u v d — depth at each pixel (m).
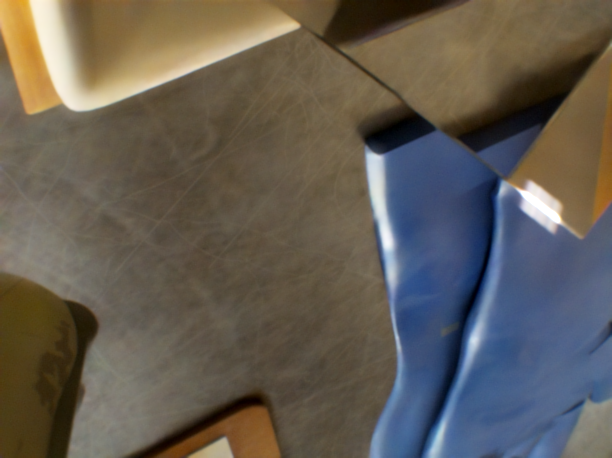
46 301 0.096
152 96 0.319
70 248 0.343
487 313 0.465
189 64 0.246
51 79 0.249
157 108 0.323
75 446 0.411
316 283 0.416
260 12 0.249
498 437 0.544
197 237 0.368
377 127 0.375
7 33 0.234
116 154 0.327
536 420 0.553
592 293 0.490
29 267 0.340
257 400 0.448
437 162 0.396
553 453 0.602
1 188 0.314
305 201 0.382
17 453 0.085
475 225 0.428
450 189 0.410
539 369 0.515
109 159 0.327
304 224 0.390
